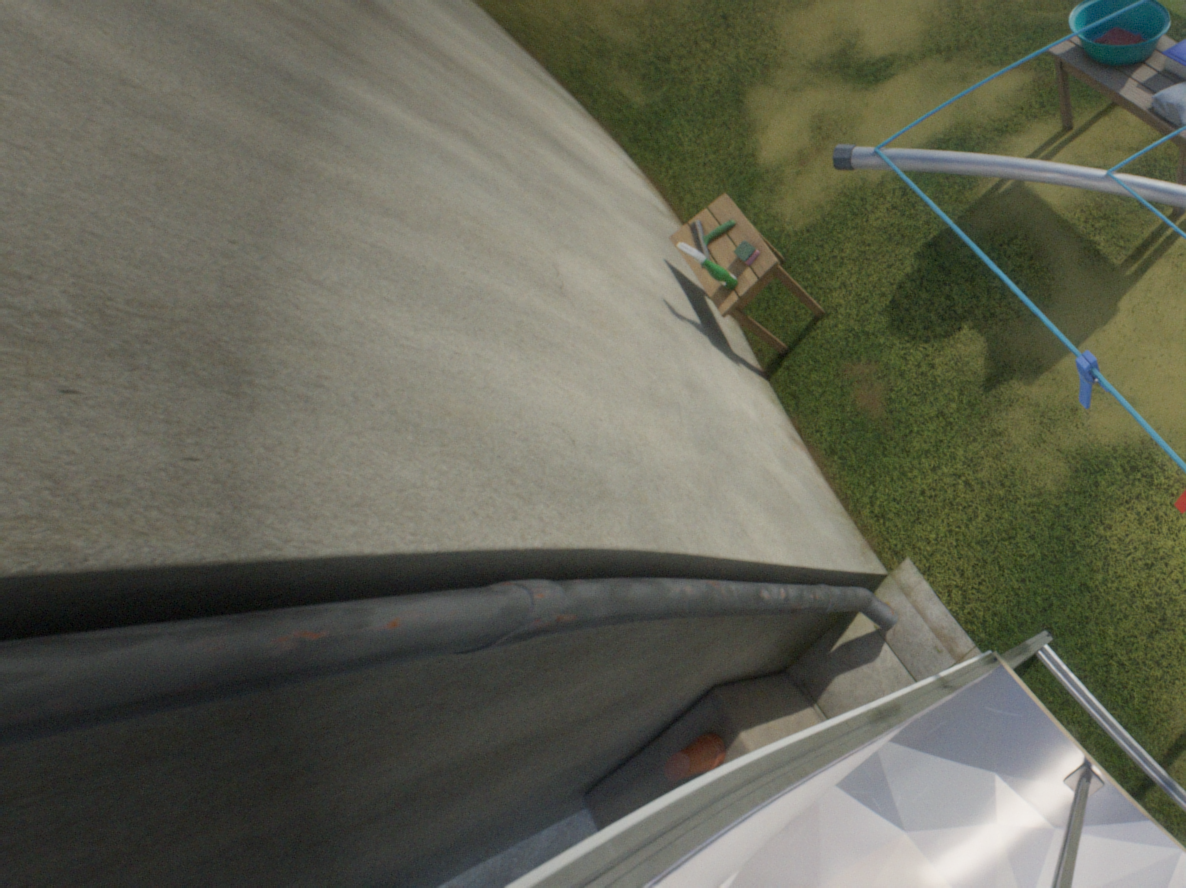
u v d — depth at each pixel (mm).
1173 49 1657
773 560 1117
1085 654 1742
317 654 488
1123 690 1714
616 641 837
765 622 1296
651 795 1227
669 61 2430
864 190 2186
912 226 2116
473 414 666
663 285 1501
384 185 941
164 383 548
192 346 582
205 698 475
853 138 2277
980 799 947
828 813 930
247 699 579
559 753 1014
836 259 2097
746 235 1626
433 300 783
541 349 843
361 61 1266
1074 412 1925
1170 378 1951
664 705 1170
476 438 642
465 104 1442
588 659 822
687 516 887
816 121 2322
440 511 557
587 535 646
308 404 581
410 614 516
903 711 543
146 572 458
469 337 764
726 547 957
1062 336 362
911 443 1904
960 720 984
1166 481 1869
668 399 1090
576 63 2402
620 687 963
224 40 1029
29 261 589
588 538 644
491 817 1060
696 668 1155
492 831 1114
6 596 445
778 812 625
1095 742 1675
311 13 1309
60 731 455
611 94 2370
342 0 1478
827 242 2122
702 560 871
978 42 2435
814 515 1546
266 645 475
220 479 506
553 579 640
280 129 913
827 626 1714
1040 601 1781
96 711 451
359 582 523
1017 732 980
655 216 1926
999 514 1846
